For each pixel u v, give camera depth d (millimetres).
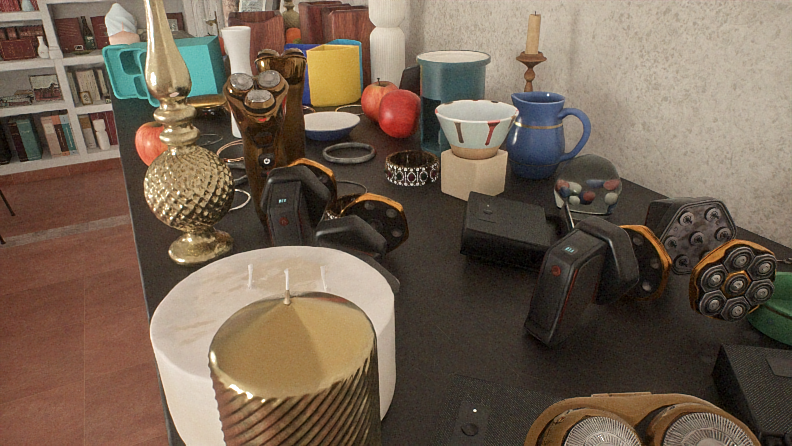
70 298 2480
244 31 827
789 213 557
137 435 1769
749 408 320
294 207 474
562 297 397
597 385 378
